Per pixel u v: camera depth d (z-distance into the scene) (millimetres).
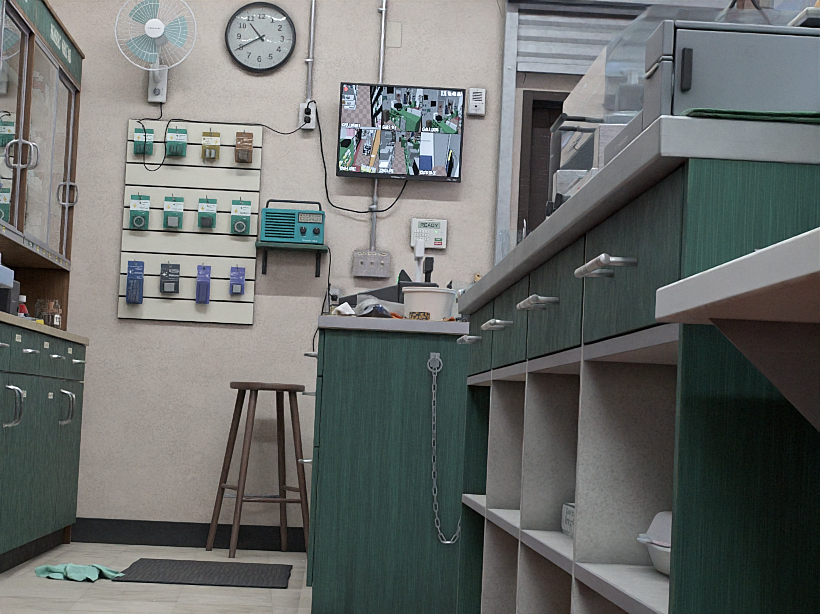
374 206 7883
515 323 3196
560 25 7922
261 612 5399
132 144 7864
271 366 7850
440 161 7840
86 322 7828
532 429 2976
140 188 7854
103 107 7887
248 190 7883
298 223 7744
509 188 7853
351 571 5329
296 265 7881
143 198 7816
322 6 7954
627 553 2311
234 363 7844
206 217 7828
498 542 3619
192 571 6559
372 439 5355
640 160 1772
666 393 2326
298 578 6562
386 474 5351
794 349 1554
